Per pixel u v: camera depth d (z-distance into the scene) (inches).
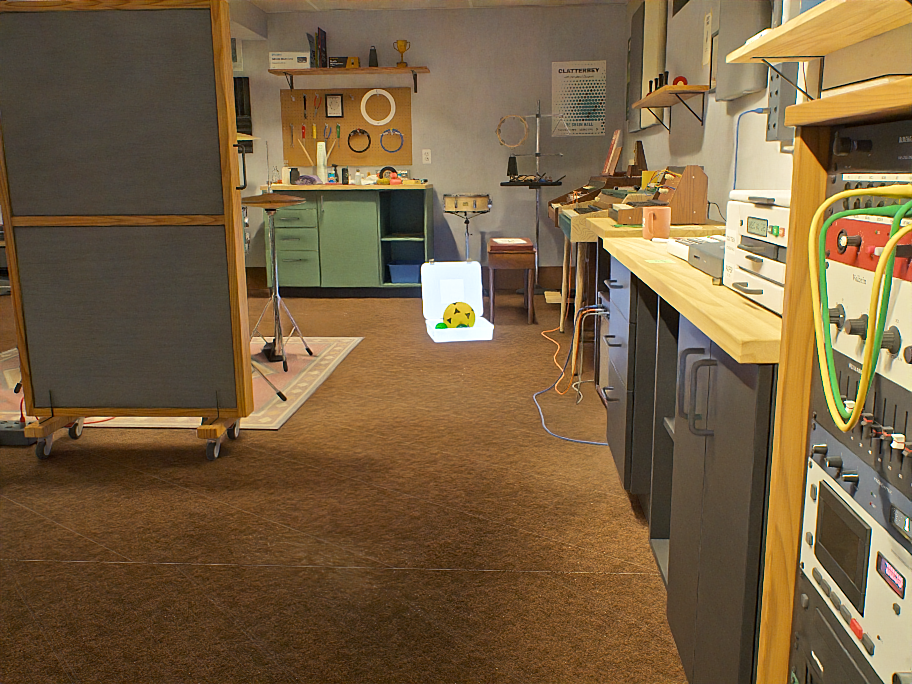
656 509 75.65
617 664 64.05
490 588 75.94
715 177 139.50
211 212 107.85
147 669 63.95
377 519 91.32
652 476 75.07
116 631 69.33
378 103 262.32
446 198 250.11
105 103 105.63
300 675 63.01
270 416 129.84
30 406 114.30
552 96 258.89
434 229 269.77
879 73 76.74
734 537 44.12
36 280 110.80
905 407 27.10
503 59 257.65
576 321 153.15
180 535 87.71
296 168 252.19
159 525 90.27
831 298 33.47
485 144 263.24
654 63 189.41
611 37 254.31
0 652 66.42
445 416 129.76
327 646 66.85
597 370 142.51
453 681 62.09
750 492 41.23
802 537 36.73
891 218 28.16
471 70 258.93
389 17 257.28
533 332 197.23
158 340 111.72
